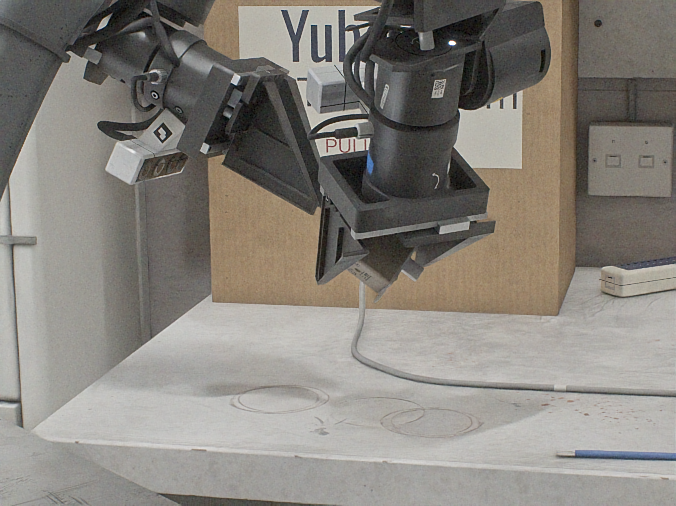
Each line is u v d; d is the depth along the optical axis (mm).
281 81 1198
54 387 1540
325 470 1120
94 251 1631
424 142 1050
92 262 1627
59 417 1216
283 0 1500
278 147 1178
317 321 1497
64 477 966
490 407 1226
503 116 1476
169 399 1259
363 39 1085
